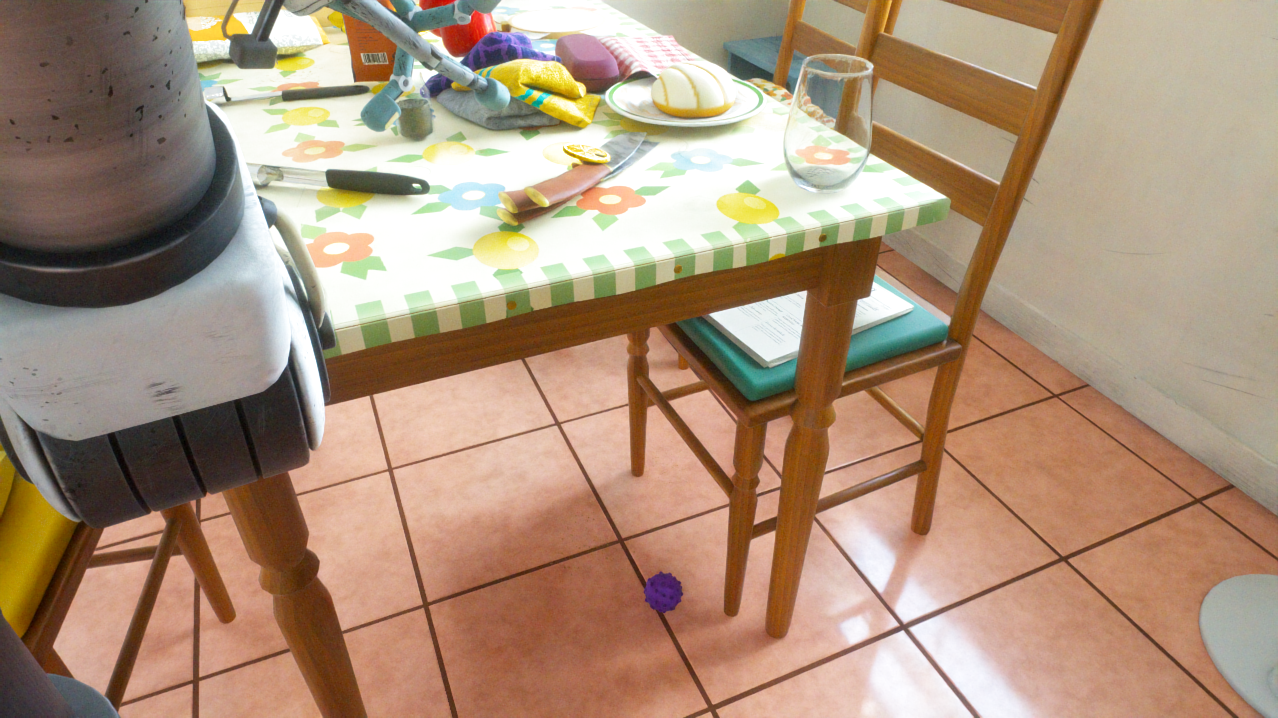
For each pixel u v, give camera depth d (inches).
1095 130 64.16
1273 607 49.57
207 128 8.32
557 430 64.77
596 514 57.38
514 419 65.87
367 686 46.38
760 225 29.32
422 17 24.06
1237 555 54.38
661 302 31.40
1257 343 56.32
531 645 48.65
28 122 6.44
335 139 36.24
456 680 46.72
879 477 50.52
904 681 46.74
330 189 31.80
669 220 29.63
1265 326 55.56
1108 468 61.33
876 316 44.41
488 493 59.03
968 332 45.18
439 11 23.93
